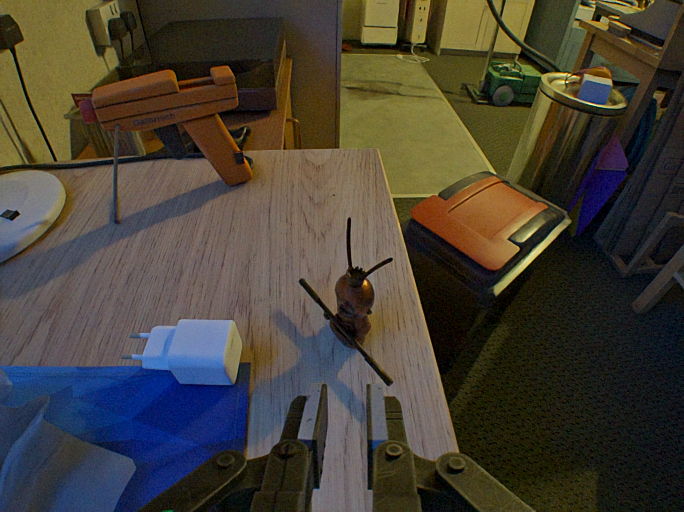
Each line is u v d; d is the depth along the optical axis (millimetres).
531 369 1089
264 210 408
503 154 2000
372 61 2995
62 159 698
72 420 234
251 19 1082
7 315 292
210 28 1085
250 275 341
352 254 367
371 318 314
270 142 750
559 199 1314
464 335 865
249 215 401
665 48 1004
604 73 1092
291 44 1152
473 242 740
